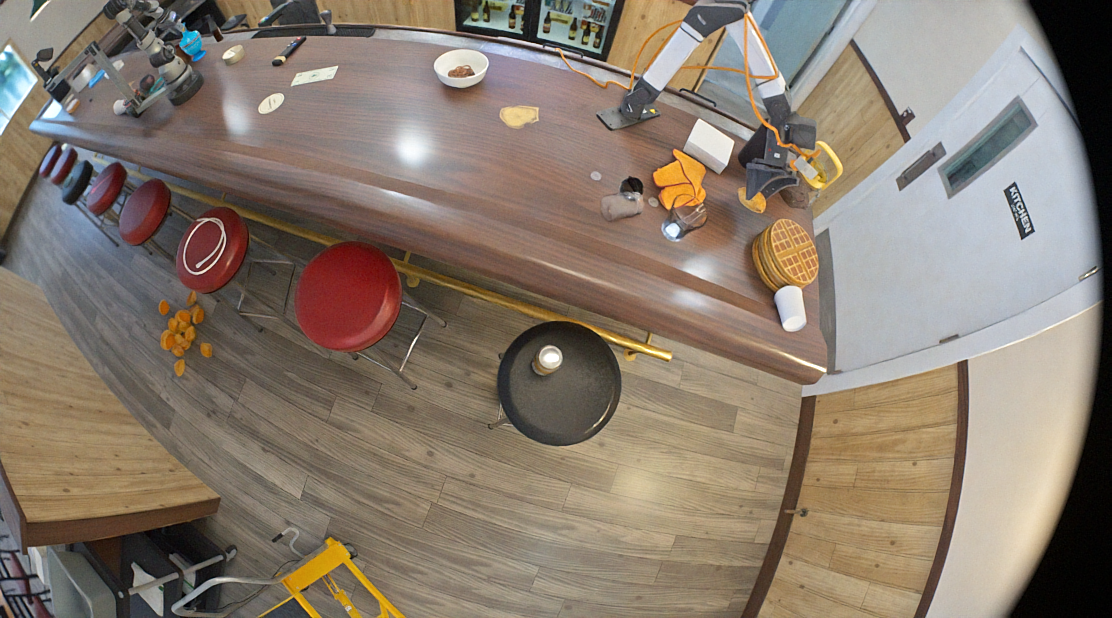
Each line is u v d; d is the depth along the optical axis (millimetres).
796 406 1636
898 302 1072
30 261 1822
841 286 1561
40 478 449
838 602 703
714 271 730
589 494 1508
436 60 857
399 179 780
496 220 721
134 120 930
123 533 700
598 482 1528
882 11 974
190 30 2240
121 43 1634
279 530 1373
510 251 694
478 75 839
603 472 1545
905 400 883
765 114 2478
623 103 841
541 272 692
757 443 1573
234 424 1544
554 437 901
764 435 1586
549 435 902
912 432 780
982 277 539
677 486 1512
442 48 968
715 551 1375
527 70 932
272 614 747
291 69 952
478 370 1701
